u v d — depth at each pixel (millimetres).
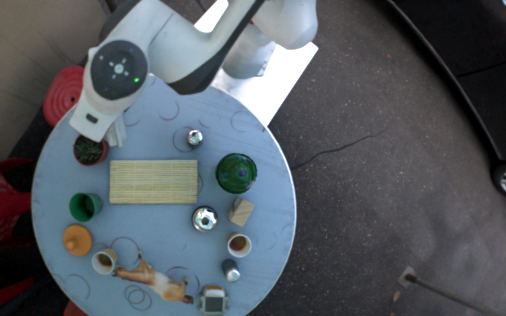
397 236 1751
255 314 1495
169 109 720
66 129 647
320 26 1667
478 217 2017
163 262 700
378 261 1707
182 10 1458
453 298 1282
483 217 2041
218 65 371
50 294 1203
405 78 1823
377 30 1784
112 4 1113
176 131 723
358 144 1690
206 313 700
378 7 1805
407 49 1849
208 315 703
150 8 308
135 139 696
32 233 1202
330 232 1624
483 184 2046
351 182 1668
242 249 726
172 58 342
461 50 1400
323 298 1601
